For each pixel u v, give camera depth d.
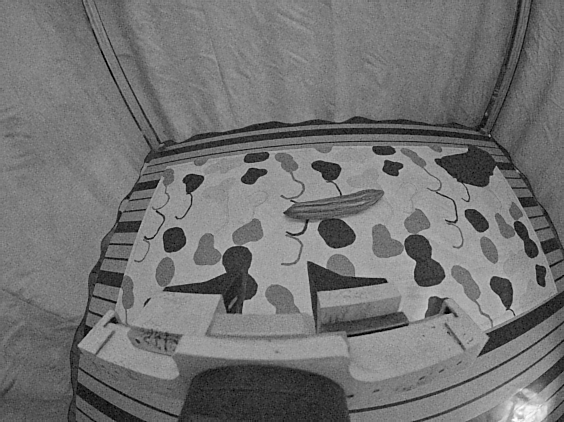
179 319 0.076
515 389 0.132
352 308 0.083
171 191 0.494
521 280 0.242
